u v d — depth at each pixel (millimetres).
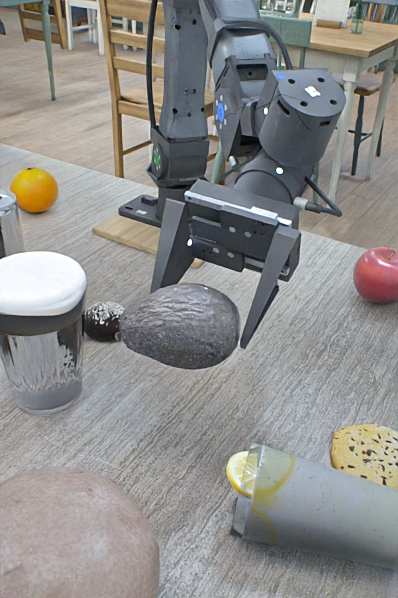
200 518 509
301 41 2107
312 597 455
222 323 470
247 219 495
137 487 533
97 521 407
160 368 669
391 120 4116
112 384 644
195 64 776
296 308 781
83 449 567
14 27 6352
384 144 3688
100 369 664
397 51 2824
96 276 826
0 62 5030
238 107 561
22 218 963
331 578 469
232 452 572
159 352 477
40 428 587
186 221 530
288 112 507
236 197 517
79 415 604
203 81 798
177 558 477
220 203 514
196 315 466
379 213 2846
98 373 658
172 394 635
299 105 491
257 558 480
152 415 608
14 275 539
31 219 961
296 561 479
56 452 562
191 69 778
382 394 649
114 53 2590
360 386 659
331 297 806
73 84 4546
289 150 521
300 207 551
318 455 573
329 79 518
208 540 492
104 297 783
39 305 512
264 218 490
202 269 853
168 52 772
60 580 373
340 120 2564
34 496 421
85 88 4466
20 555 383
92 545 392
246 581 463
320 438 592
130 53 5534
